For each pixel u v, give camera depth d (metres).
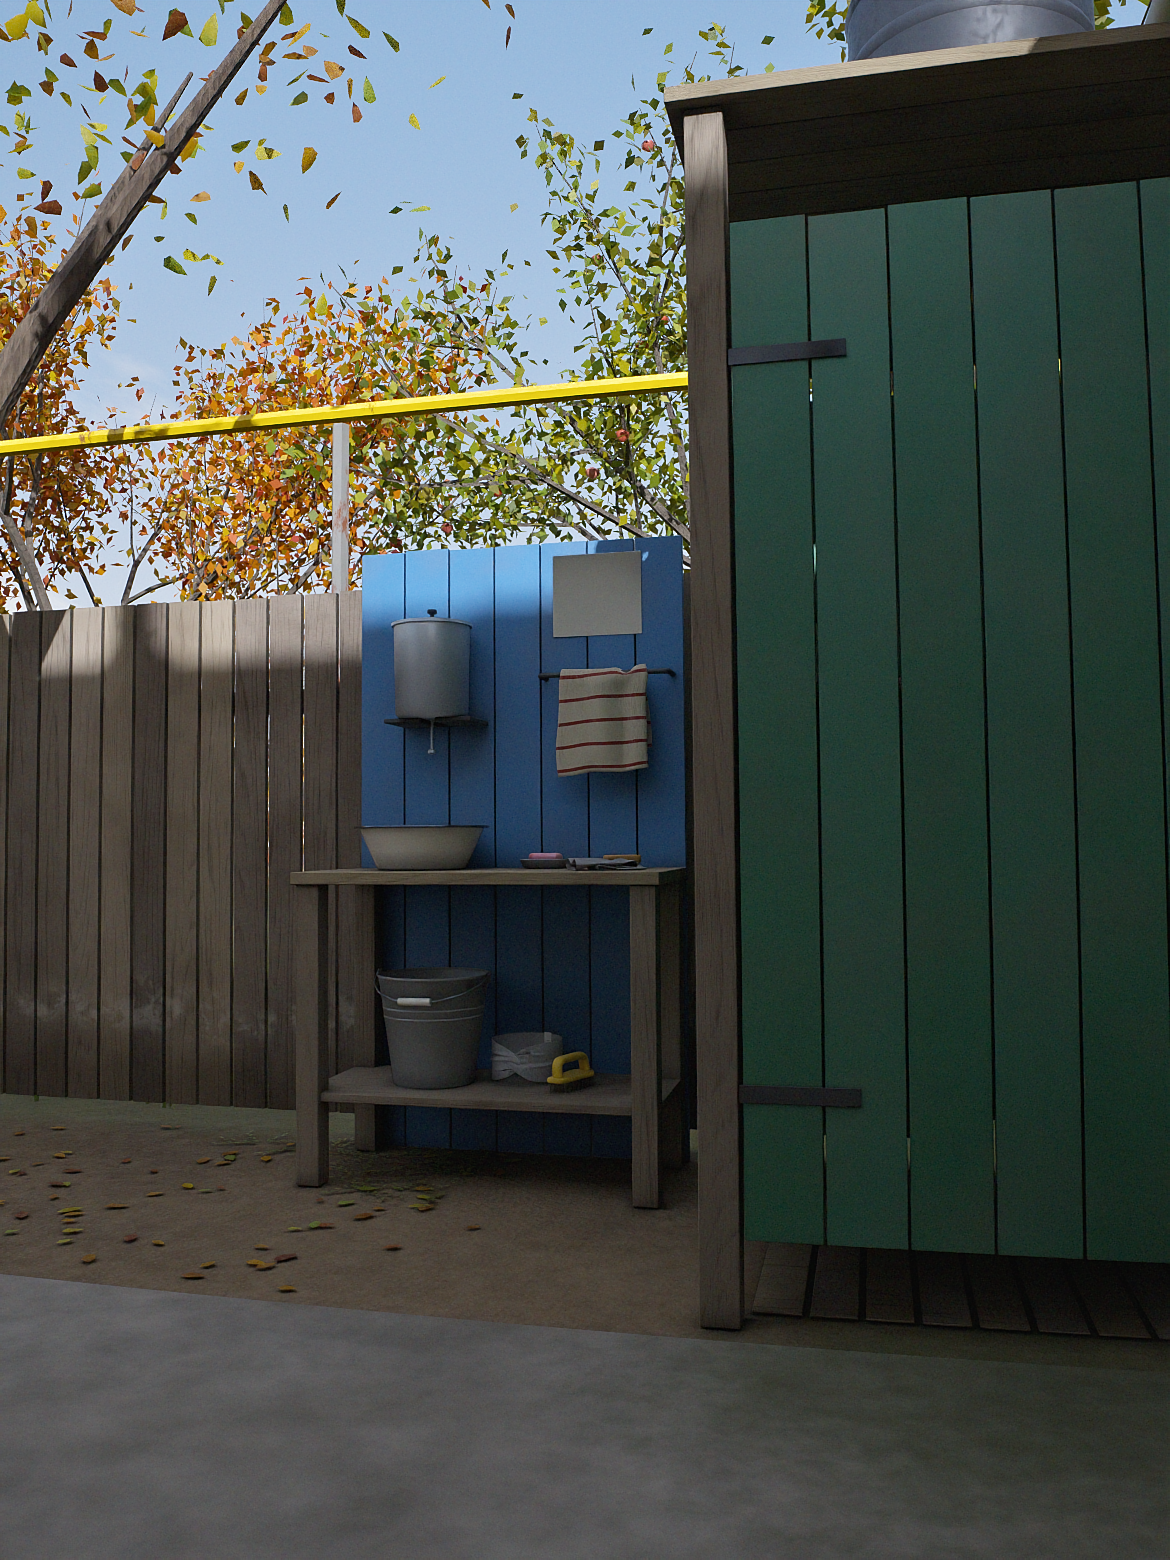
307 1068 2.937
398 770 3.362
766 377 2.109
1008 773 1.986
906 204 2.069
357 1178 2.984
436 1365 1.910
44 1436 1.668
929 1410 1.737
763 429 2.106
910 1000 2.004
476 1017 3.024
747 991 2.065
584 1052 3.206
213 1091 3.591
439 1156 3.187
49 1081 3.720
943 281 2.048
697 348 2.139
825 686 2.061
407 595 3.381
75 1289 2.234
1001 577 2.003
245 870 3.602
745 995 2.066
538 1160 3.168
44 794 3.772
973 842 1.994
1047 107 2.154
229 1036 3.588
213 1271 2.346
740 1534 1.427
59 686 3.779
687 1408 1.756
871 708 2.042
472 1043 3.022
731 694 2.096
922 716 2.022
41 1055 3.730
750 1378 1.853
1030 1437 1.649
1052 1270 2.284
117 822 3.708
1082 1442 1.631
